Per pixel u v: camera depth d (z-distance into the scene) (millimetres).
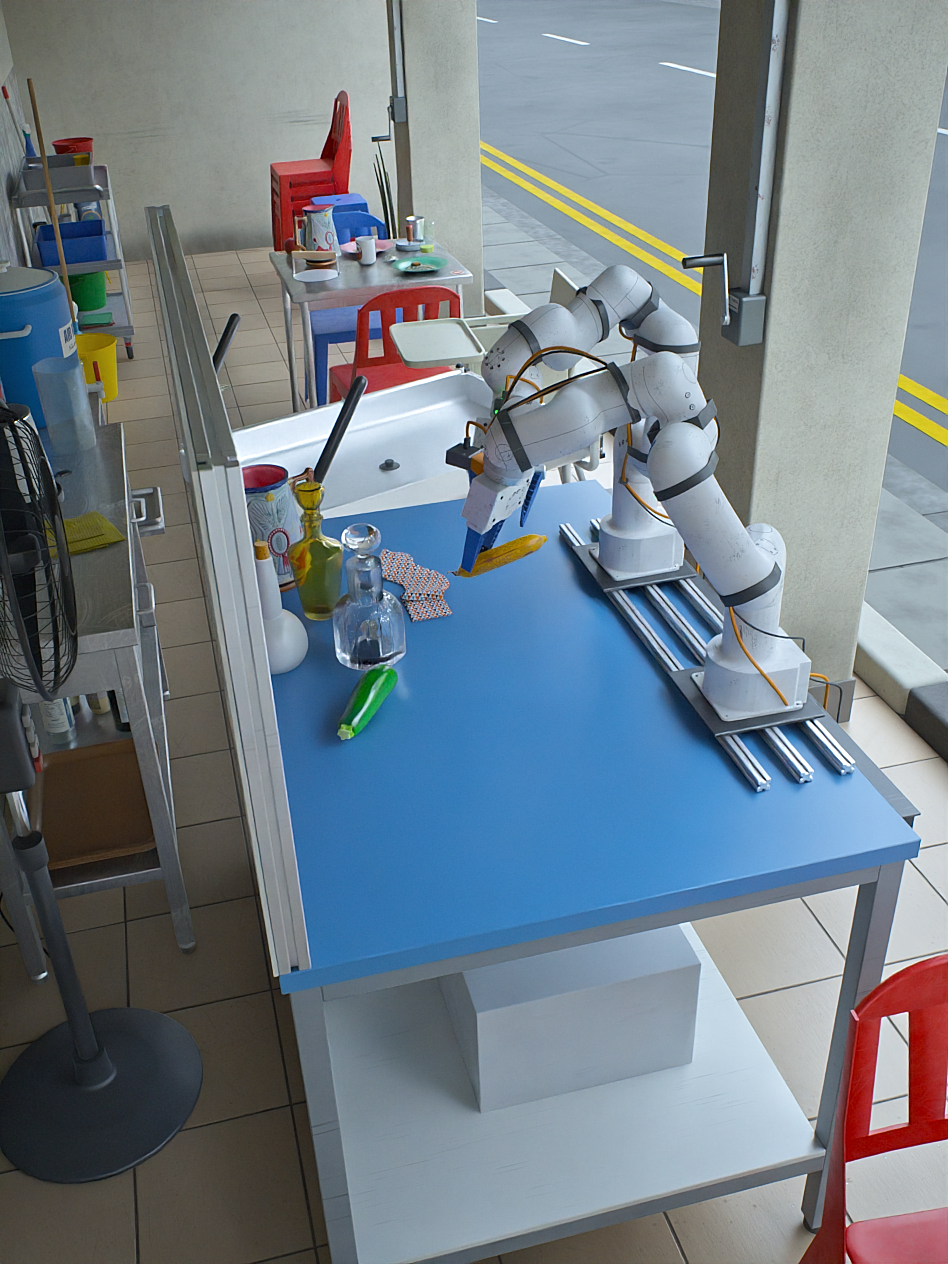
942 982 1500
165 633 3893
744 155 2636
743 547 1605
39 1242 2117
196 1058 2416
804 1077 2333
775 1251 2039
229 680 1230
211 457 1138
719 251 2825
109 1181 2213
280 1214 2140
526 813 1686
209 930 2746
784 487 2882
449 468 3175
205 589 4134
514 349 1940
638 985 1958
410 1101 2055
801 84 2410
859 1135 1557
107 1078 2334
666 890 1543
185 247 8199
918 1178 2141
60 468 2910
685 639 2040
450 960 1521
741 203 2685
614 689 1938
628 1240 2068
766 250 2605
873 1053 1516
